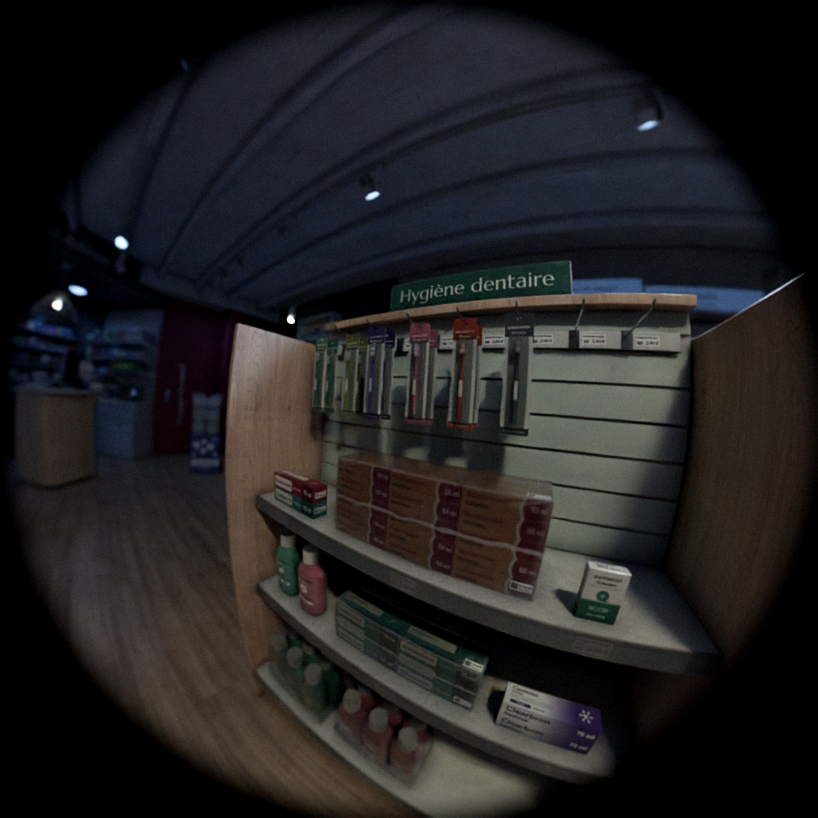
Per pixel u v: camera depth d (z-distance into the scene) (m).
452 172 1.465
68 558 0.803
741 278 1.280
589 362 0.458
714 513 0.253
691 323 1.554
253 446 0.629
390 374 0.622
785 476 0.140
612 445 0.432
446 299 0.627
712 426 0.288
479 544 0.368
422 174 1.509
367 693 0.472
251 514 0.625
